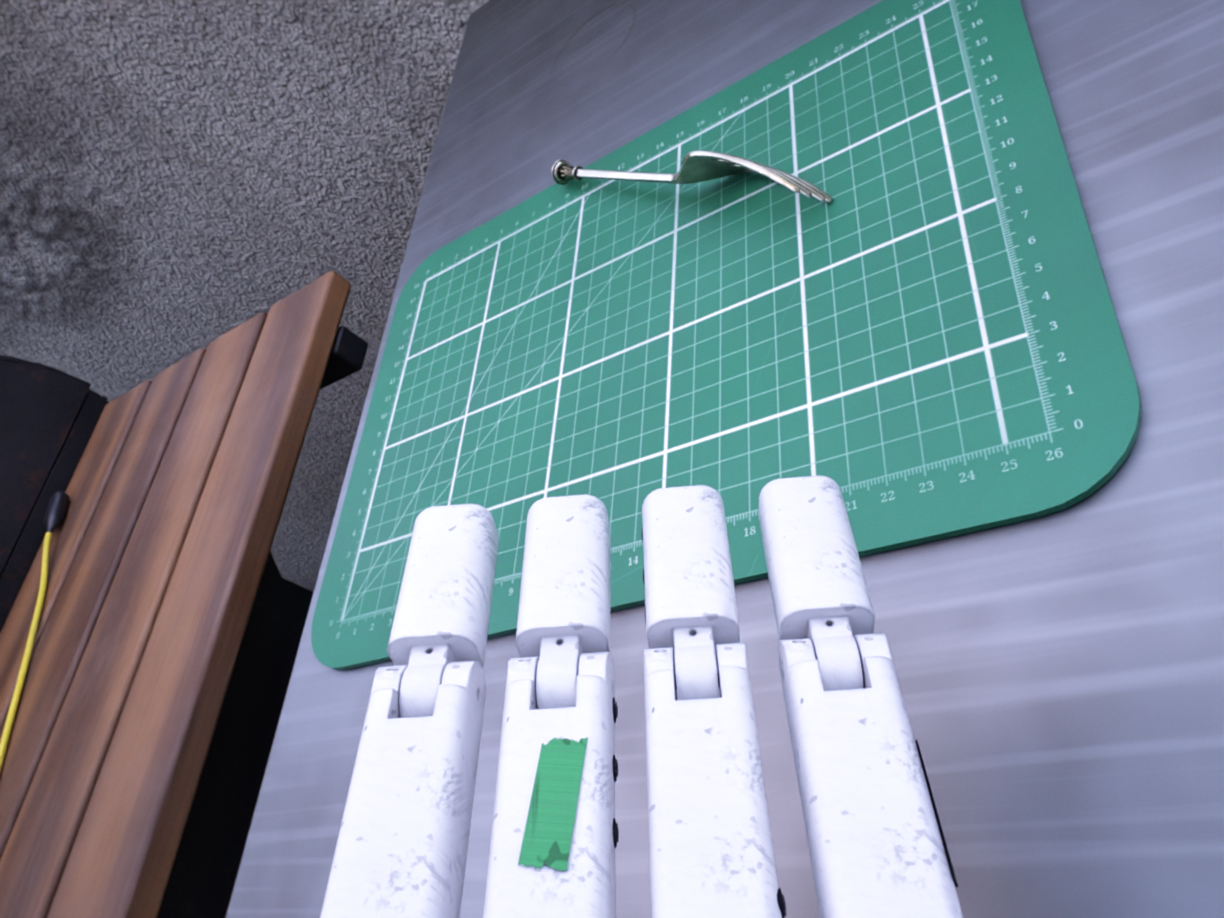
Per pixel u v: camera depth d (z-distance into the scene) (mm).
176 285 911
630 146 386
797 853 202
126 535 501
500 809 112
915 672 205
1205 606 177
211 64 690
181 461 502
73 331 988
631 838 229
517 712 122
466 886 253
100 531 525
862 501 231
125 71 700
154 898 339
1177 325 207
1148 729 172
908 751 112
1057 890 169
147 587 450
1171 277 213
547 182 423
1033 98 262
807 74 334
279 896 298
